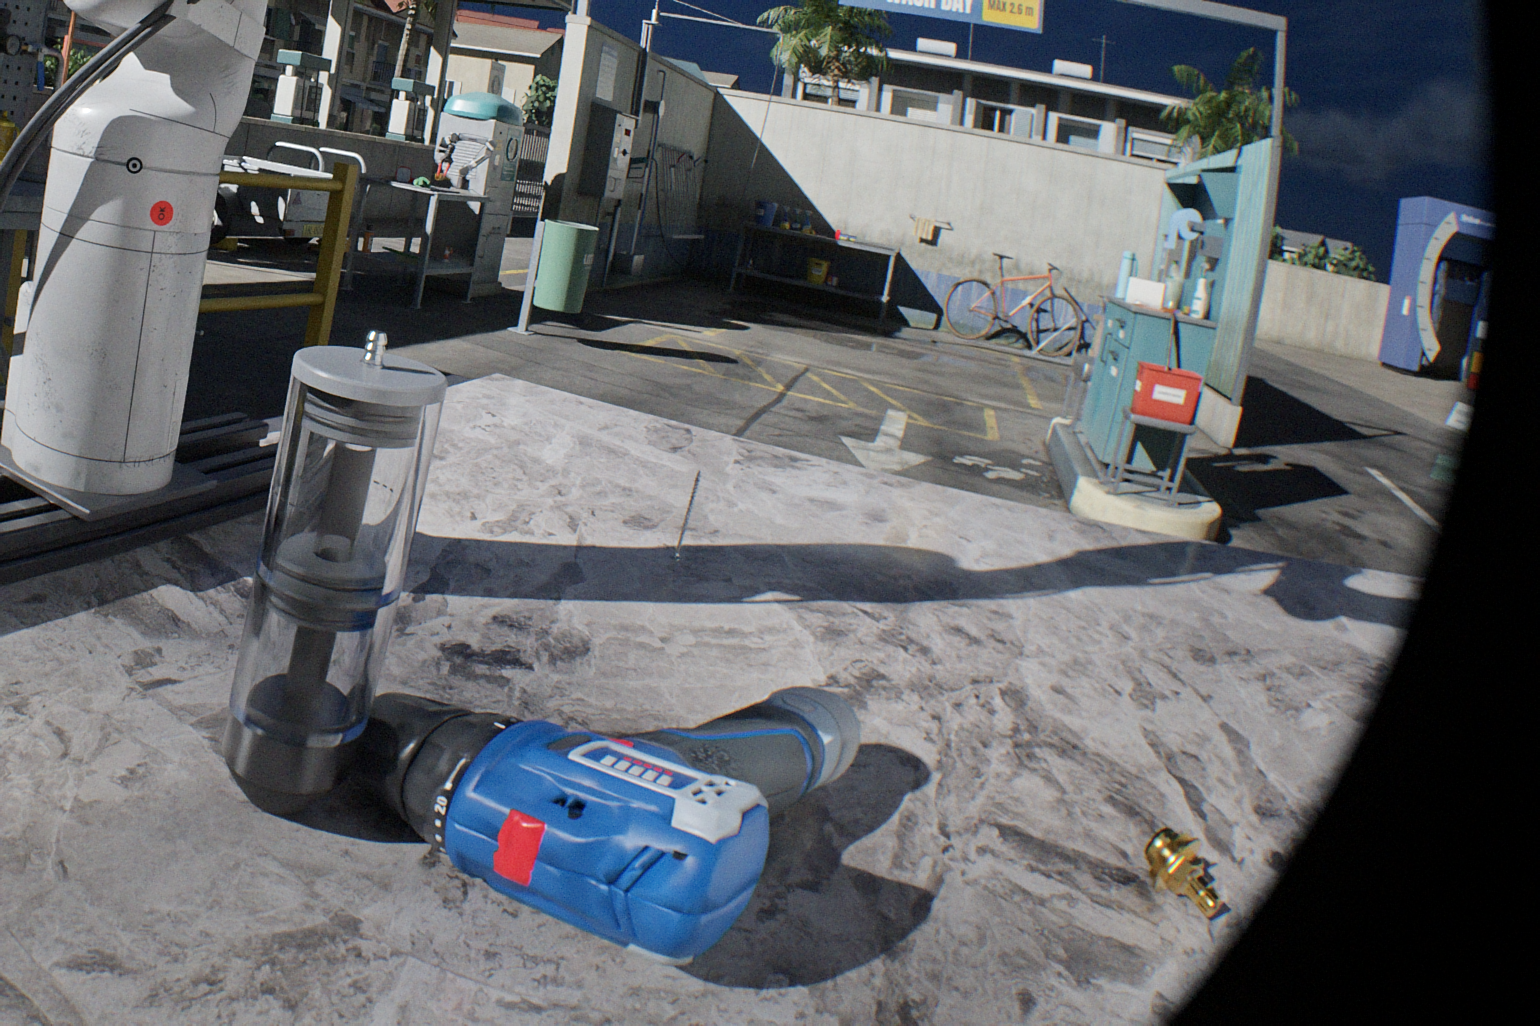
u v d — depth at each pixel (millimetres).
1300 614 411
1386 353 11236
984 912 232
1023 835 274
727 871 221
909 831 298
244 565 560
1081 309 8485
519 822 269
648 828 243
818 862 289
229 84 562
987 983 193
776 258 11072
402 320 6338
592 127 8496
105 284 534
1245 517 2965
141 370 541
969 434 4715
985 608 525
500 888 278
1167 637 433
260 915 272
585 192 8500
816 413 5009
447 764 307
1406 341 10326
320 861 305
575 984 238
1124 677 394
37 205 2154
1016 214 9132
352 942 261
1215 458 4160
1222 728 304
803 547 654
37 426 548
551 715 419
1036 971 189
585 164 8517
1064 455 3842
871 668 456
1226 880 187
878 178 10302
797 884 277
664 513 720
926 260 9840
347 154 11471
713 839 227
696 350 6649
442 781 303
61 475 540
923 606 537
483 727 315
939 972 207
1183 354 3085
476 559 606
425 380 322
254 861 301
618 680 454
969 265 9480
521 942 261
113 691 405
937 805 313
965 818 298
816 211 10786
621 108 9106
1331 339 13312
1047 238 8850
